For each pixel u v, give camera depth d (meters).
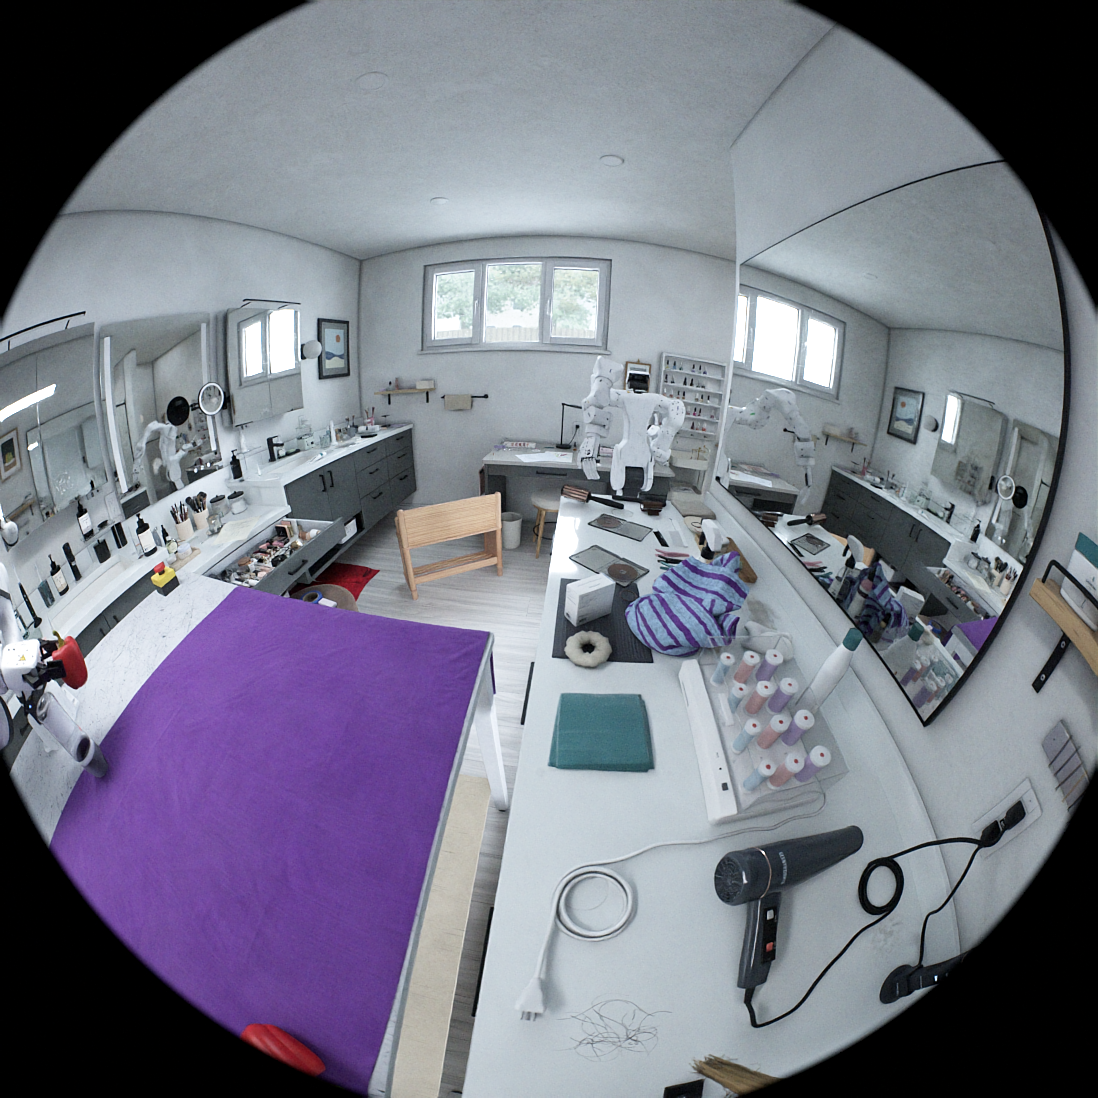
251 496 1.480
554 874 0.280
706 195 1.130
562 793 0.388
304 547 1.211
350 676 0.477
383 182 1.024
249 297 1.209
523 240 2.093
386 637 0.566
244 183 0.512
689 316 2.284
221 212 0.619
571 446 2.839
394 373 2.679
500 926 0.210
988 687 0.157
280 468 1.794
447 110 0.547
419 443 2.976
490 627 1.918
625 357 2.510
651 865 0.284
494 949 0.180
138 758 0.177
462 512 2.040
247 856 0.168
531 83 0.429
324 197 0.981
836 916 0.130
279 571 1.060
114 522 0.666
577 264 2.190
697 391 2.560
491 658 0.664
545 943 0.187
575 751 0.443
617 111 0.578
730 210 1.217
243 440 1.486
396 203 1.304
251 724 0.343
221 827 0.182
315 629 0.559
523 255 2.160
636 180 1.132
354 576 2.247
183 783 0.200
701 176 0.953
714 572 0.666
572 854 0.305
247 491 1.467
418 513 1.884
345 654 0.518
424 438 2.951
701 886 0.245
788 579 0.780
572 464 2.306
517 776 0.409
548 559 2.632
